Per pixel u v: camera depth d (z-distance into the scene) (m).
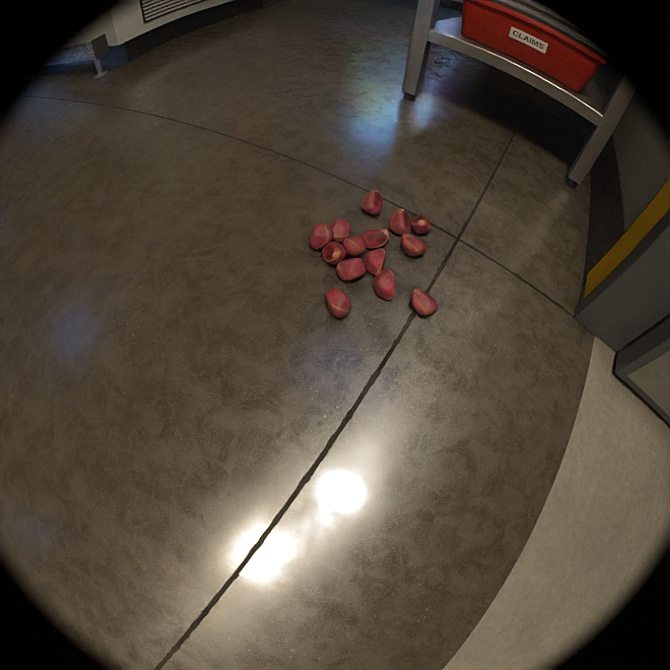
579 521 0.376
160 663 0.274
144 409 0.425
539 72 0.516
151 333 0.470
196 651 0.292
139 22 0.828
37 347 0.448
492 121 0.772
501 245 0.569
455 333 0.492
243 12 1.245
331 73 0.828
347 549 0.369
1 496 0.337
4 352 0.439
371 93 0.777
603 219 0.541
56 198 0.596
